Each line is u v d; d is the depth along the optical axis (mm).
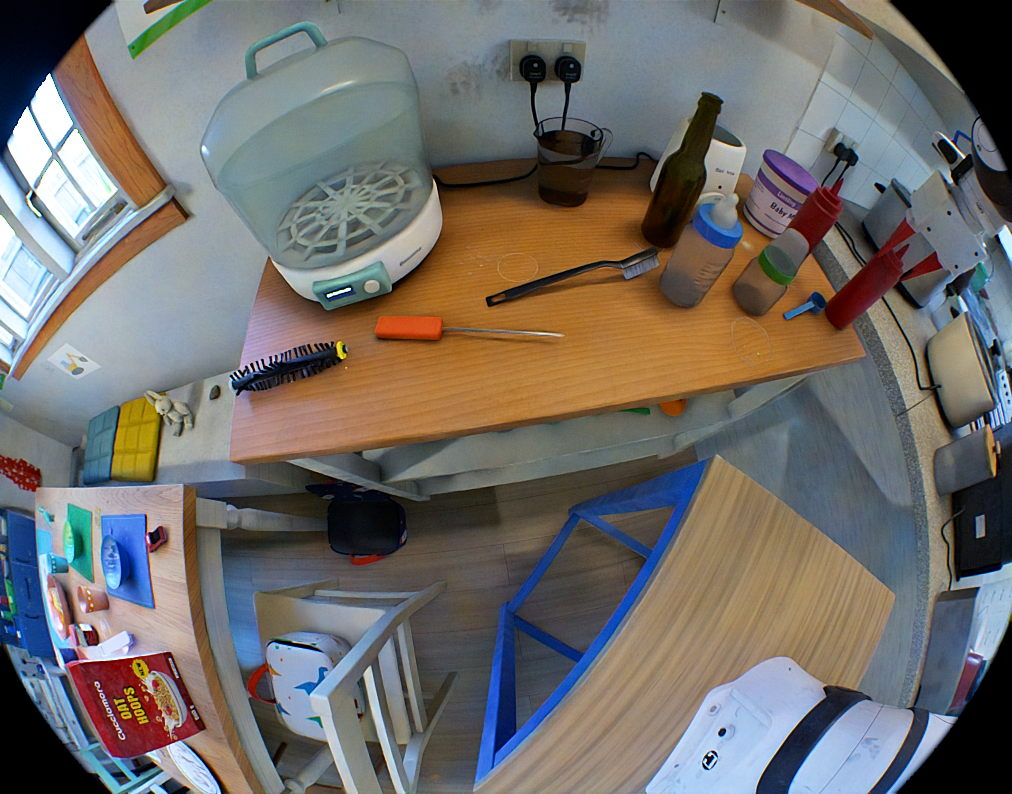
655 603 257
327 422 346
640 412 748
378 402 352
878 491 392
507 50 327
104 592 345
